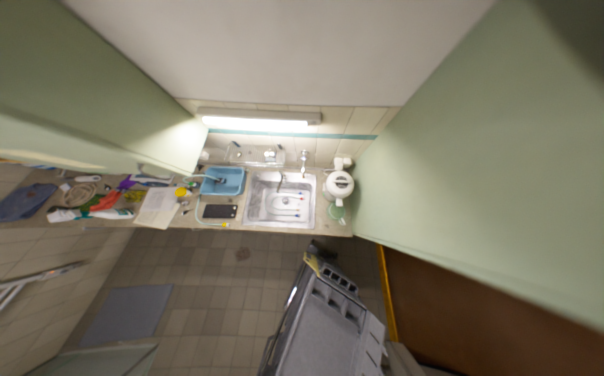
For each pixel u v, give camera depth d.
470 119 0.356
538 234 0.262
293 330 0.899
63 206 1.287
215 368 1.563
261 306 1.701
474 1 0.350
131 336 1.666
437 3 0.349
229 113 0.652
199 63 0.495
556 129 0.253
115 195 1.287
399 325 1.636
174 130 0.647
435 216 0.426
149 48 0.475
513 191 0.286
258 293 1.743
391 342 1.584
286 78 0.515
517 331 1.649
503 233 0.296
